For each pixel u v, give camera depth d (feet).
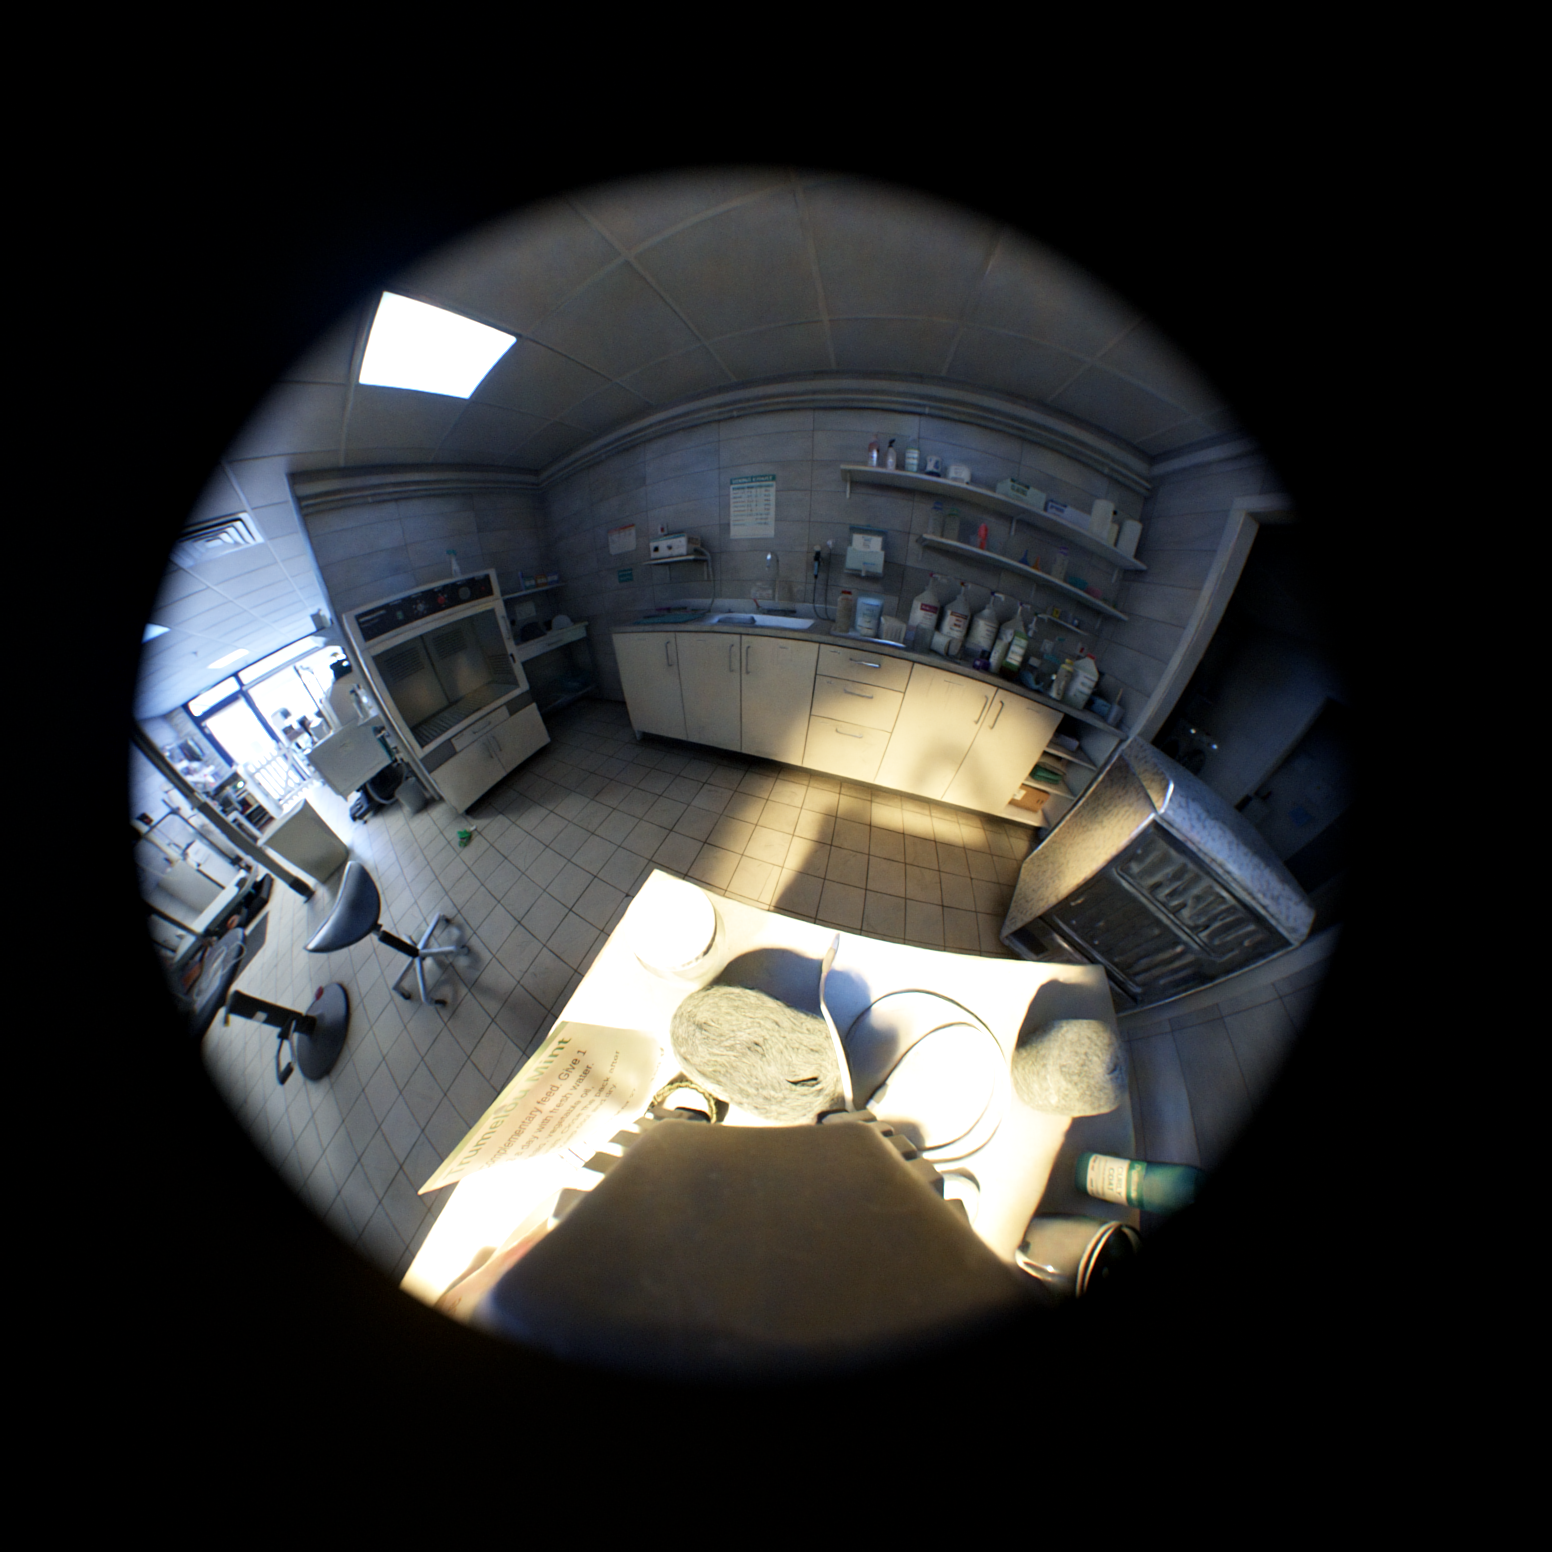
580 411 2.302
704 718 5.528
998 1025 0.544
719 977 0.822
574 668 8.600
